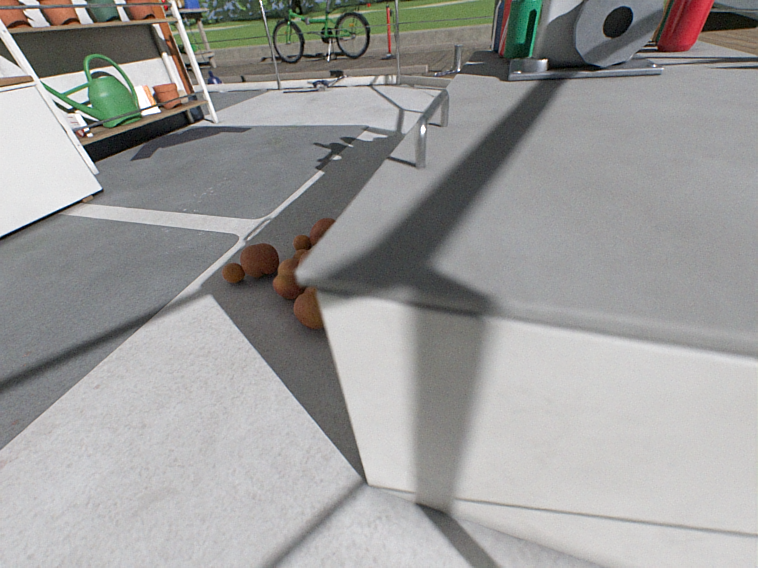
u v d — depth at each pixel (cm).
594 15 51.2
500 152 32.7
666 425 18.6
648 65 54.3
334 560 37.8
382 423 29.8
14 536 42.5
